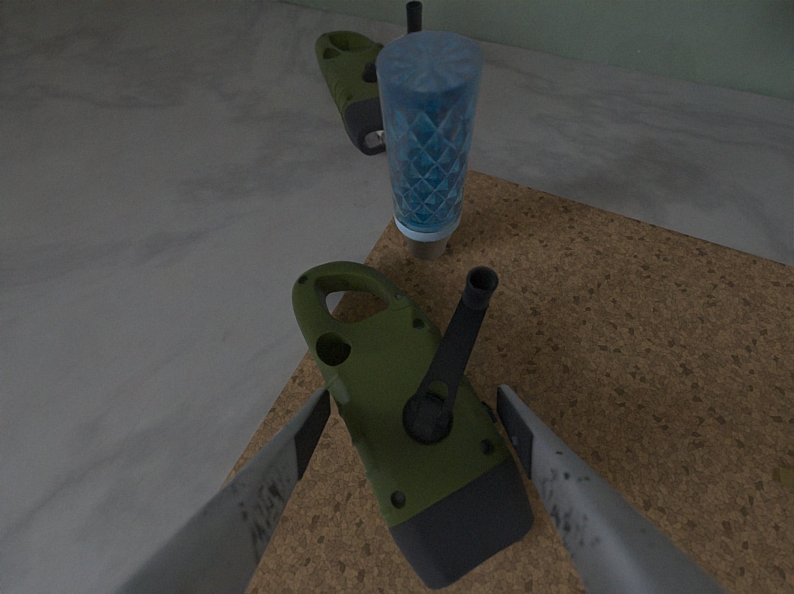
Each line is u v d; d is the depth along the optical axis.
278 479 0.082
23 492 0.135
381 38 0.279
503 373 0.142
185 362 0.156
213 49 0.287
